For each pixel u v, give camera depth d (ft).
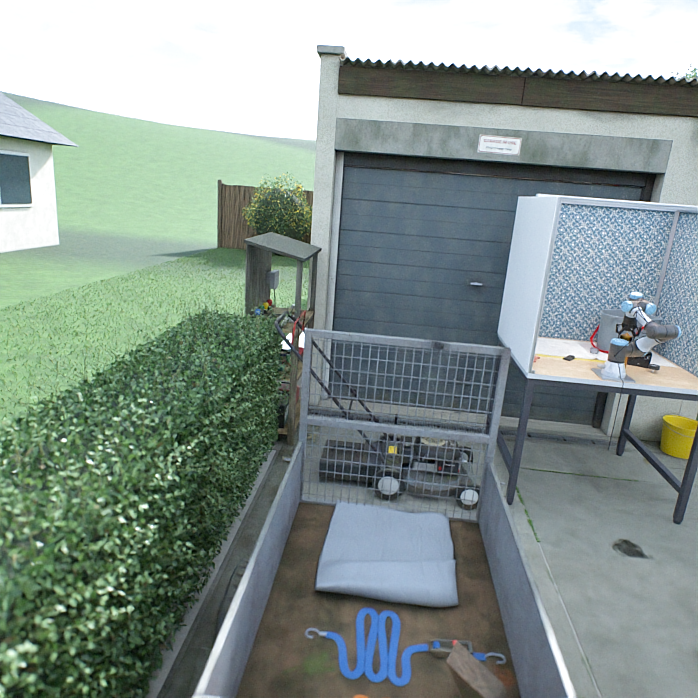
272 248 11.127
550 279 12.382
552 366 10.420
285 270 38.951
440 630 5.720
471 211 13.642
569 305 12.497
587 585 8.528
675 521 10.442
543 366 10.374
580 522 10.240
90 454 5.255
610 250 12.090
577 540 9.673
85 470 5.274
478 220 13.684
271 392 11.043
